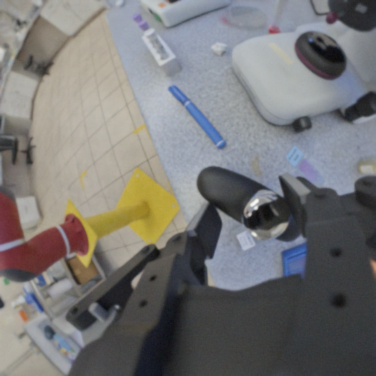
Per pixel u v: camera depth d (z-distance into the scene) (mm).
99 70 1175
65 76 1407
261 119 171
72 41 1392
